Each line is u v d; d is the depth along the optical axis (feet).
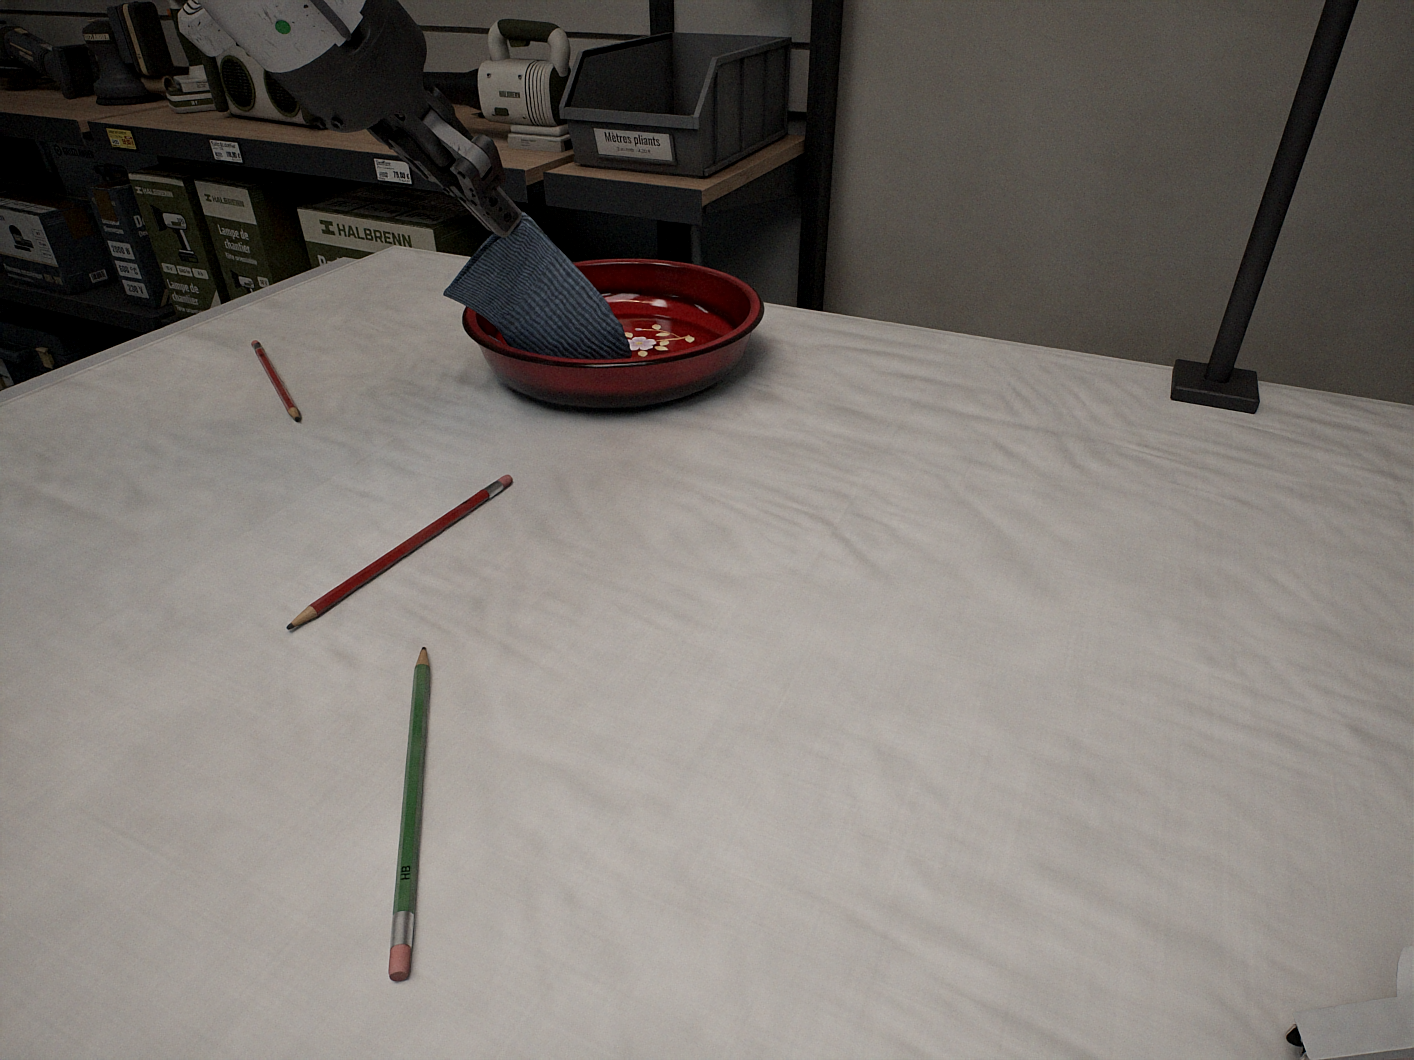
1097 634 1.525
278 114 5.092
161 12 6.345
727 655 1.485
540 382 2.121
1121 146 4.307
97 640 1.519
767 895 1.117
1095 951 1.053
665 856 1.164
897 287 5.150
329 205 5.115
